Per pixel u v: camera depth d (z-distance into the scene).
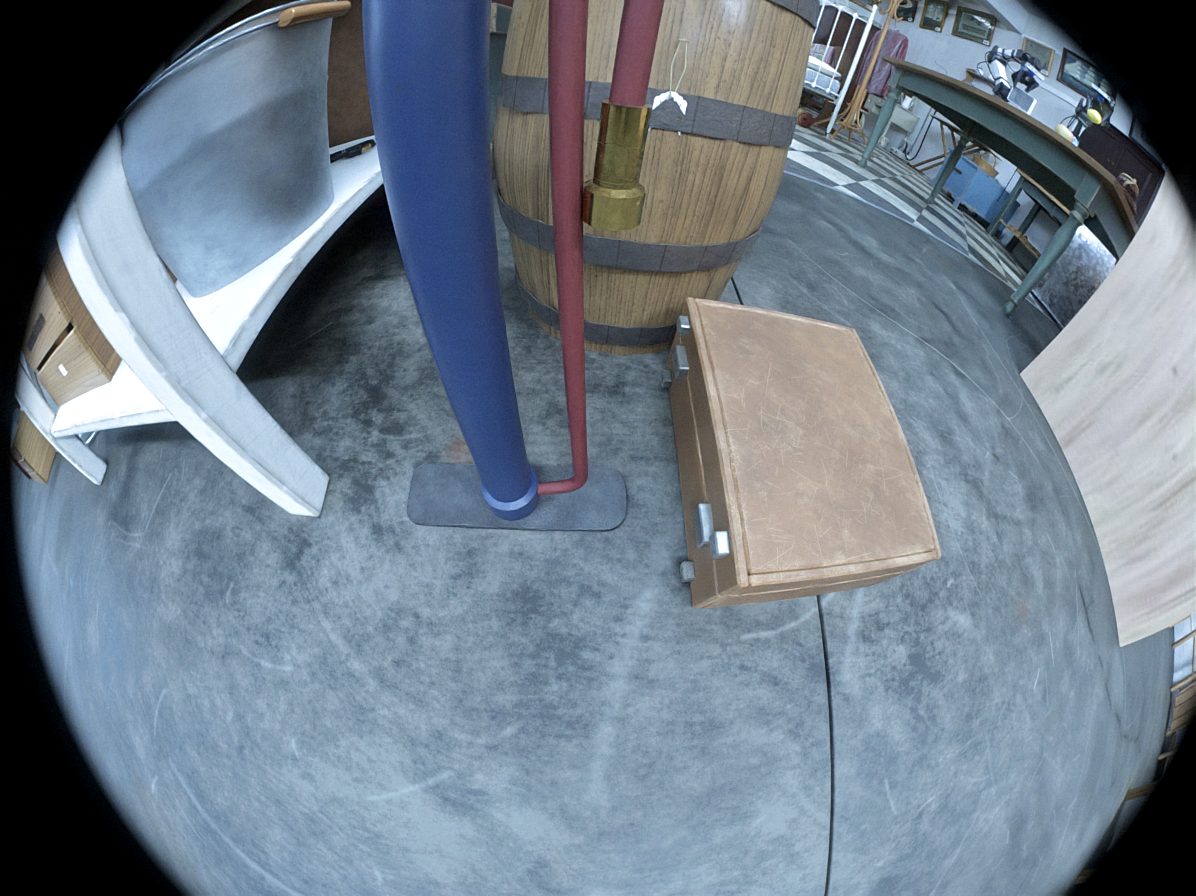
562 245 0.126
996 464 0.463
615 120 0.083
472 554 0.307
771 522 0.242
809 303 0.549
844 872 0.186
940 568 0.357
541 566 0.312
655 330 0.393
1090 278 0.879
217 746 0.151
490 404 0.191
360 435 0.342
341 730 0.212
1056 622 0.334
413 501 0.314
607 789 0.231
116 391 0.124
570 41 0.059
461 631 0.276
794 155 1.159
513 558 0.311
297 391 0.354
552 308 0.385
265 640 0.228
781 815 0.225
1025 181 1.340
